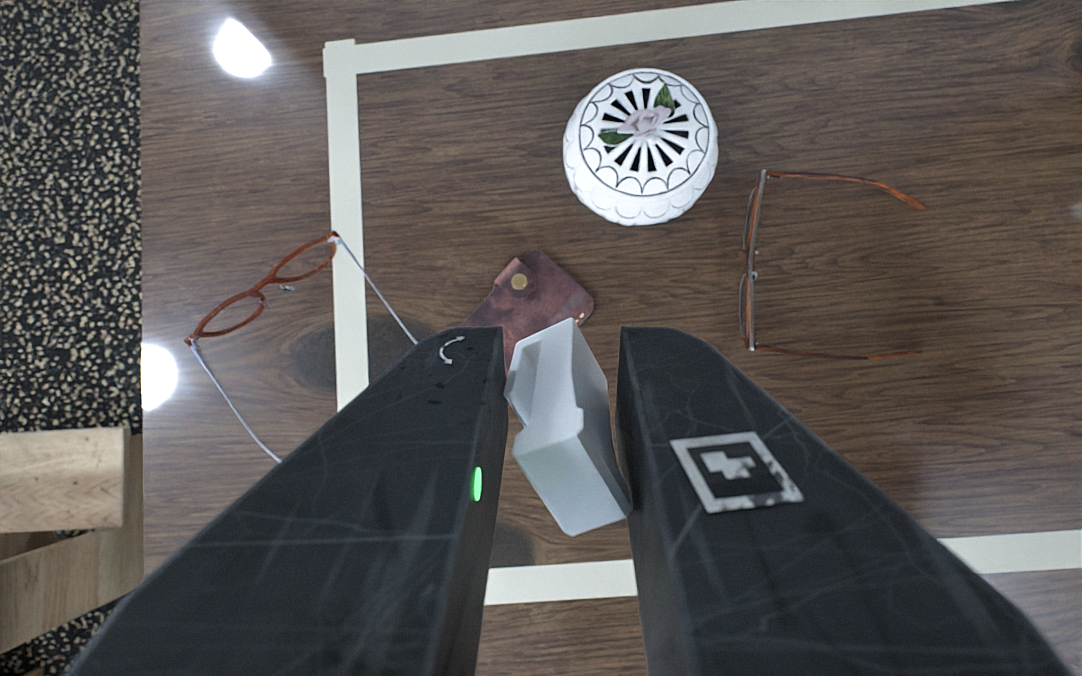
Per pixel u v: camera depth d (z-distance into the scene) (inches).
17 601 35.67
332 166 17.22
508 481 15.91
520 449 3.14
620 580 15.41
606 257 16.33
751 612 2.00
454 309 16.51
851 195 15.98
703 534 2.32
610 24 17.01
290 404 16.60
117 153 56.78
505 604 15.58
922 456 15.16
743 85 16.53
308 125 17.42
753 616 1.99
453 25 17.39
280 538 2.35
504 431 4.15
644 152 14.11
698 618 1.98
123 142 56.85
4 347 55.62
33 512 43.46
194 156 17.61
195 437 16.71
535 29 17.17
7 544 46.86
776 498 2.48
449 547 2.28
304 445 2.89
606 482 3.13
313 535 2.36
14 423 54.76
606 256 16.33
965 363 15.31
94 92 57.65
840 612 2.00
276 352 16.78
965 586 2.09
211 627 2.00
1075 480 14.82
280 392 16.65
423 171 17.00
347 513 2.46
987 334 15.34
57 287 55.83
